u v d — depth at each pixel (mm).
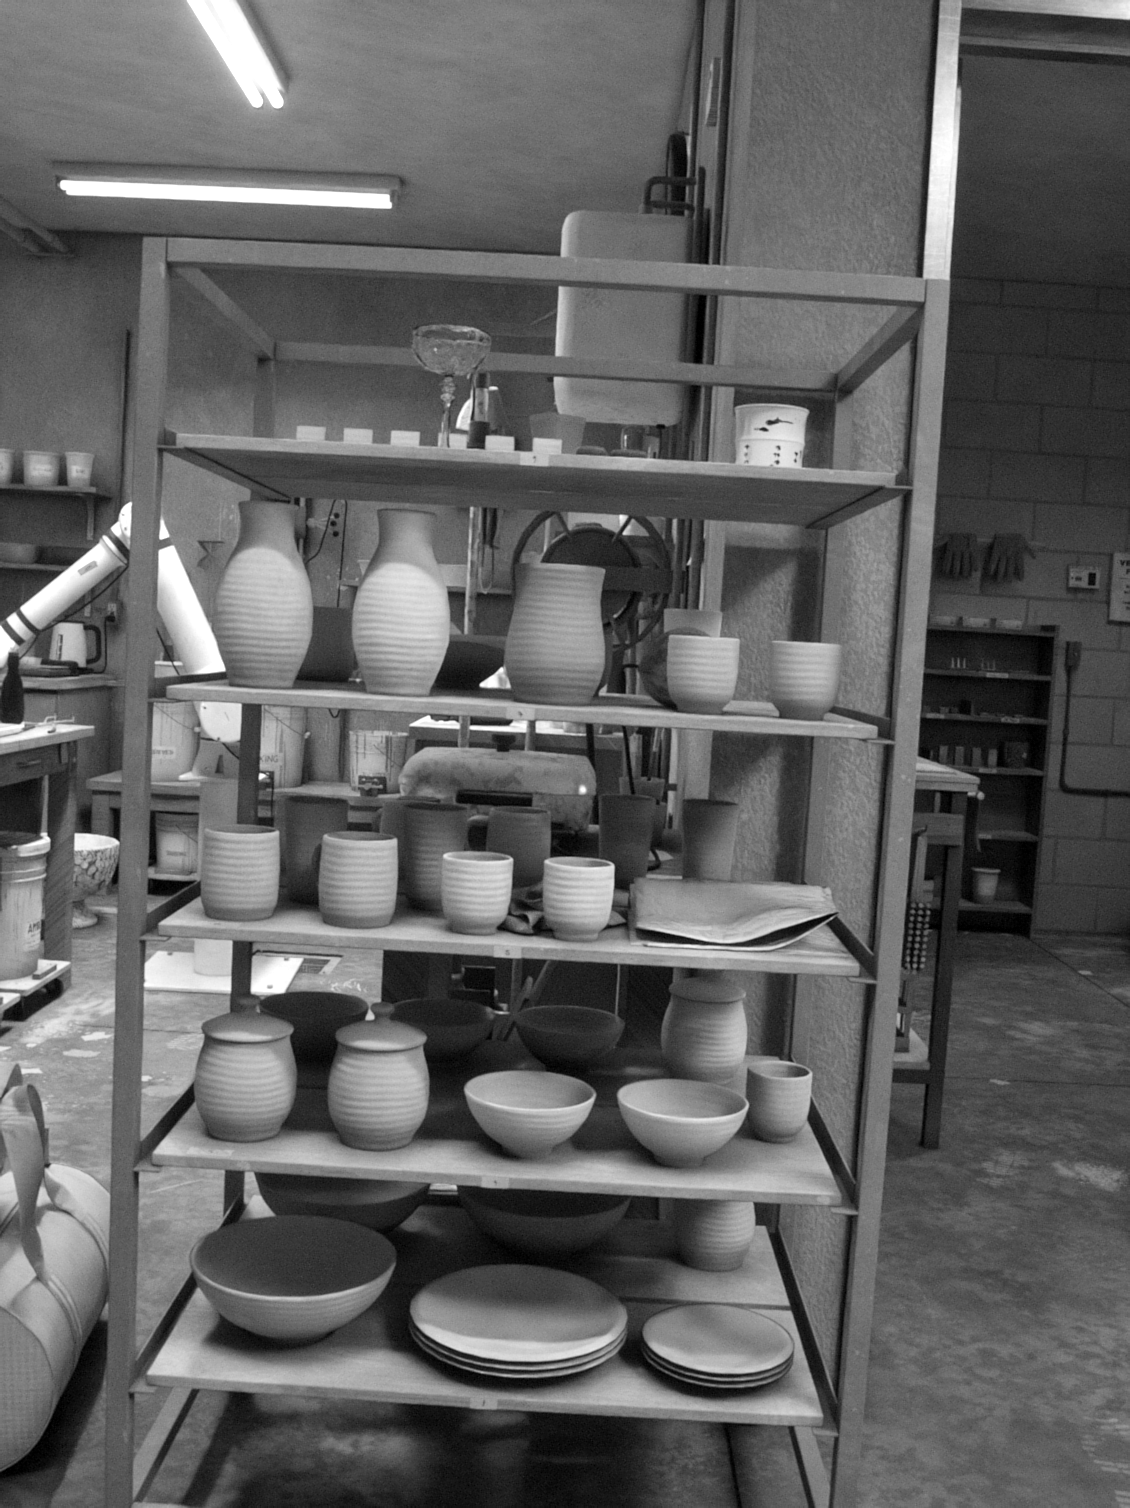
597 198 5324
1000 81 4000
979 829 6260
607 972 3455
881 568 2102
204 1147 1614
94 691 6062
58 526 6240
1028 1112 3725
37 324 6175
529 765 2371
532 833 1926
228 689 1549
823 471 1522
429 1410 2129
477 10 3747
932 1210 3023
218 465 1661
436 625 1606
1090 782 6274
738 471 1523
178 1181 2949
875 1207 1569
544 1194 2091
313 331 6165
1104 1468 2059
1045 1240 2891
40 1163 1974
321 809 1711
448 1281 1796
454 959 2952
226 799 4585
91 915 5348
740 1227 1956
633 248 2755
